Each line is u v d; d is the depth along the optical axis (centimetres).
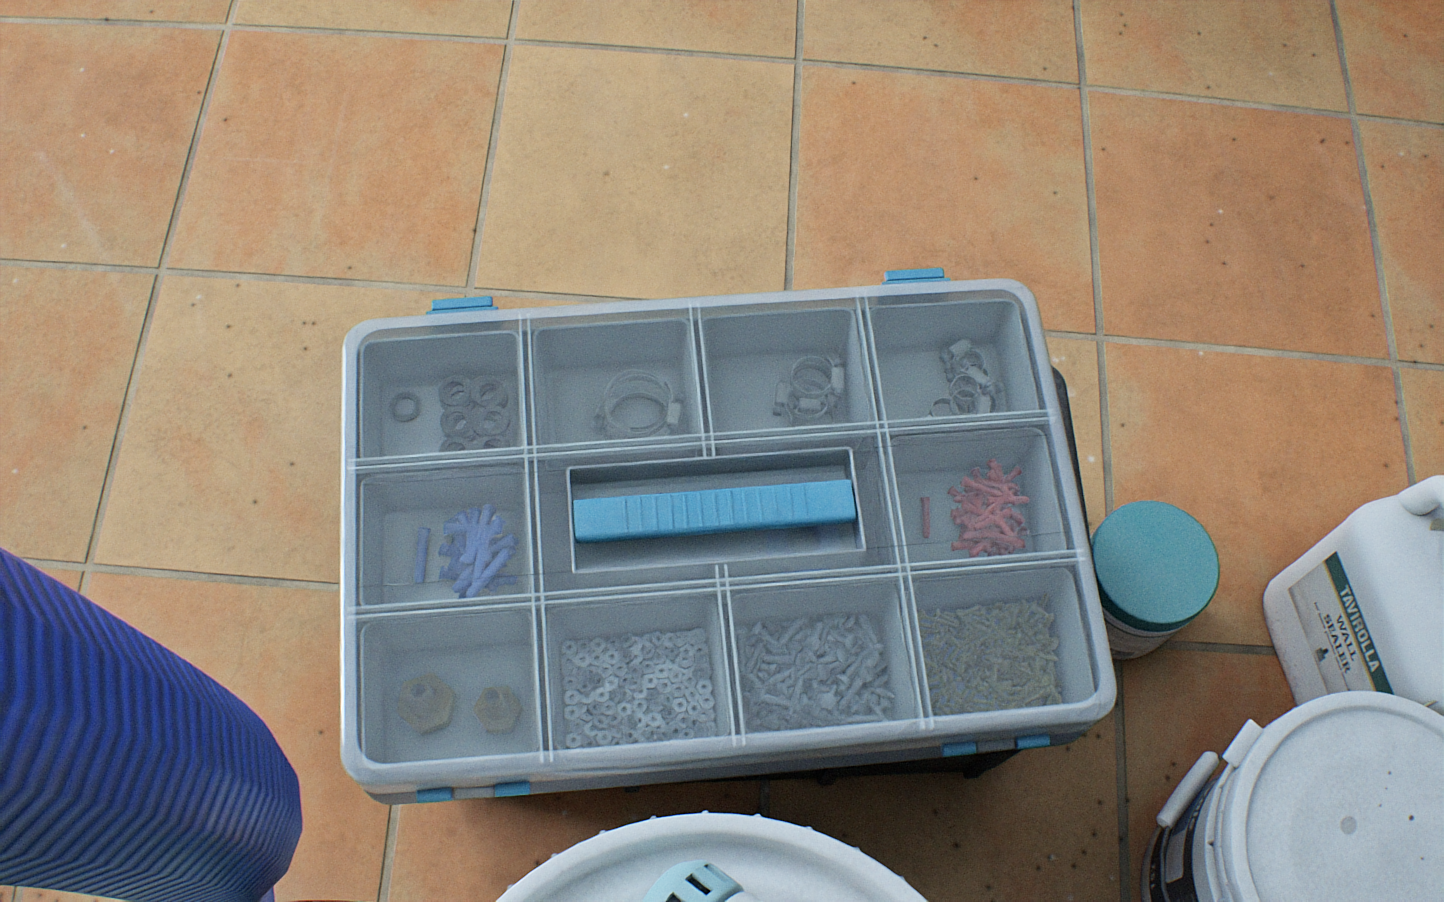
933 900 122.7
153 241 145.4
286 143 150.9
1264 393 144.2
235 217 147.0
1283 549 137.4
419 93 154.2
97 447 135.9
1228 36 163.1
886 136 154.6
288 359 140.7
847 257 148.2
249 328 141.9
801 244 148.6
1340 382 145.2
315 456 136.6
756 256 147.7
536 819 124.0
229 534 133.1
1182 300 148.2
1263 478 140.3
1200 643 133.3
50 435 136.2
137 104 152.3
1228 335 146.8
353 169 149.9
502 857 122.5
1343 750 102.5
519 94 154.7
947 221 150.6
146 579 130.9
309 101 153.2
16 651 17.3
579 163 151.4
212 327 141.7
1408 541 113.6
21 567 19.0
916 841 124.7
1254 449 141.6
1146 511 125.1
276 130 151.5
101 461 135.4
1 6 157.2
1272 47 162.8
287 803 31.6
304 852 121.8
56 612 19.4
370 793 91.0
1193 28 163.2
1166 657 132.5
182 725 23.8
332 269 145.0
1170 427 142.1
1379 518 115.1
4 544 131.5
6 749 17.2
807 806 125.6
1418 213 154.4
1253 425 142.7
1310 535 138.1
